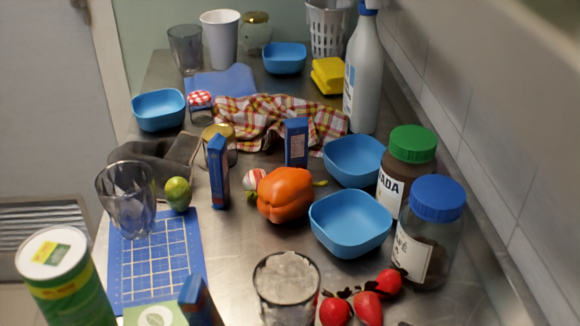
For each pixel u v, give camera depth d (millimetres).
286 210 669
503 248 580
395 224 696
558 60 101
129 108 1346
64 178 1477
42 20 1177
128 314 508
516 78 119
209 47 1086
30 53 1226
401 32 940
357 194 702
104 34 1211
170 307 516
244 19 1116
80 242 442
